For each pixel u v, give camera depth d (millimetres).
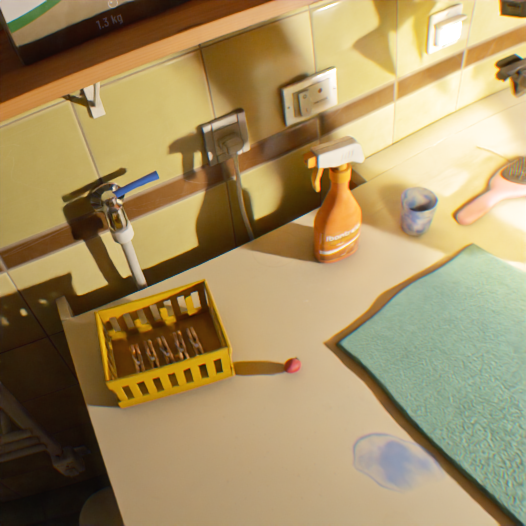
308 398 566
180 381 628
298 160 838
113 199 720
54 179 746
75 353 764
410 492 439
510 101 844
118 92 693
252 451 537
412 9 722
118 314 718
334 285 691
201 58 694
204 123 752
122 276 886
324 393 562
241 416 584
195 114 740
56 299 872
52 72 443
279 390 593
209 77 712
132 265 808
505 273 580
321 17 695
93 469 1340
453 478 439
